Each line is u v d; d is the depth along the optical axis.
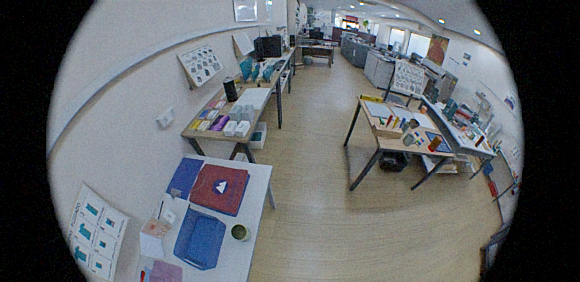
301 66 4.239
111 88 0.294
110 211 0.267
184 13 0.570
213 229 0.601
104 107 0.277
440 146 0.863
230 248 0.547
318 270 0.955
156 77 0.583
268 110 2.614
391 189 1.447
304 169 1.733
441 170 1.275
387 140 0.937
